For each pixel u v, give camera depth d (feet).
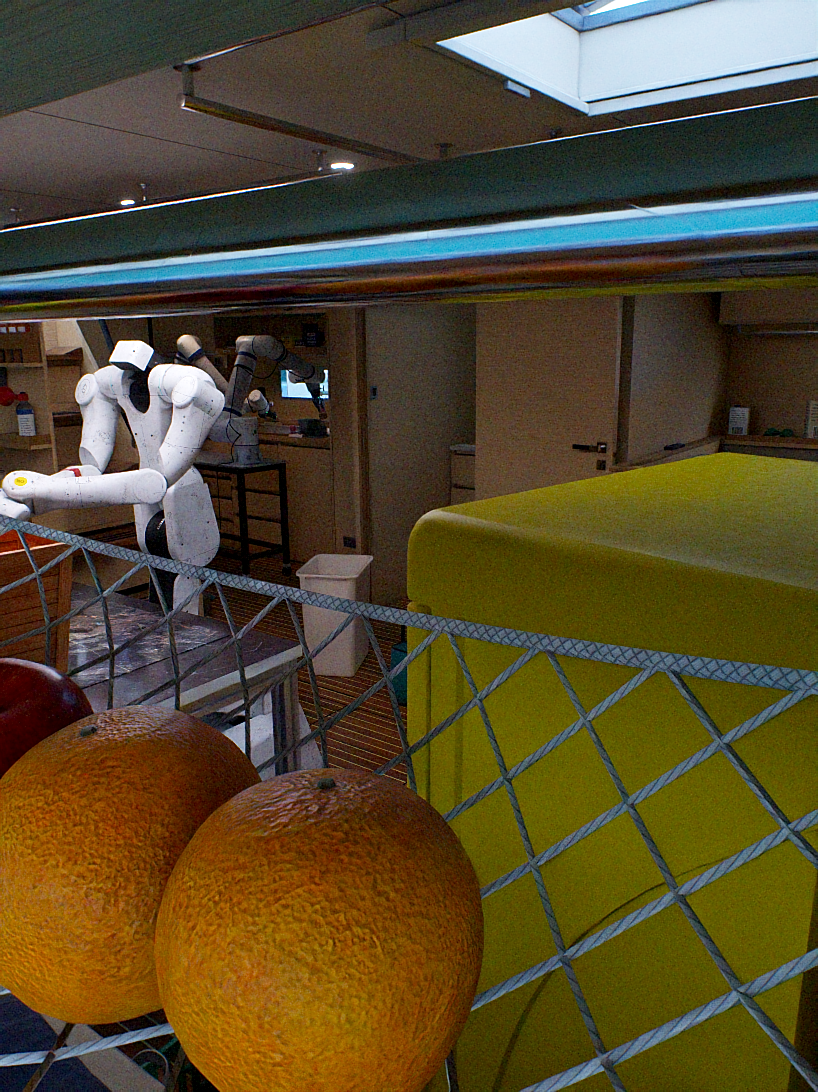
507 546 3.358
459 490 17.719
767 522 3.415
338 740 11.004
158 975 0.561
